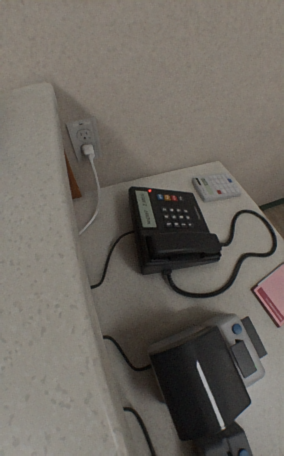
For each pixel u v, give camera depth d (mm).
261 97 461
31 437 62
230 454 201
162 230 398
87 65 285
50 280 101
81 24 228
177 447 242
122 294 387
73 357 81
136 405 280
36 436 62
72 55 263
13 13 190
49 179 144
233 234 458
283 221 1380
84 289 104
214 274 413
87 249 442
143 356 325
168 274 396
